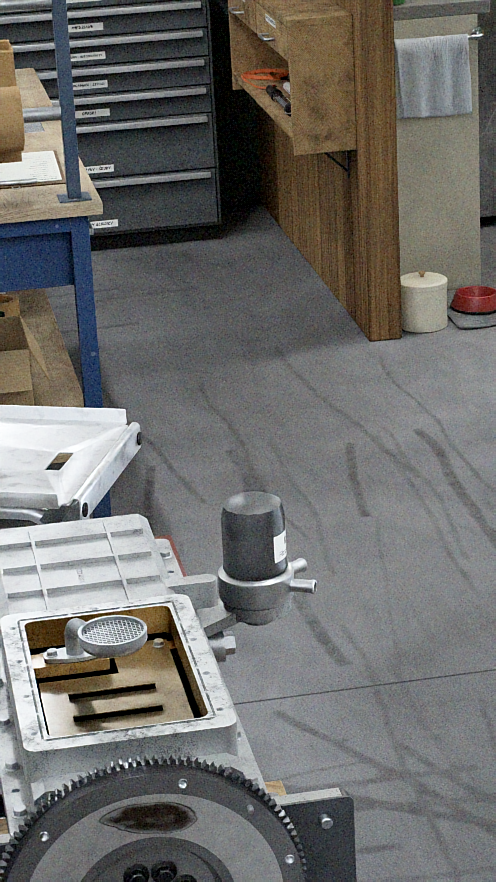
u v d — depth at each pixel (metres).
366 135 6.253
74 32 7.242
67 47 4.670
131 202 7.474
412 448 5.637
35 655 2.300
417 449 5.629
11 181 4.924
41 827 1.996
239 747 2.186
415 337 6.488
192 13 7.293
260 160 7.943
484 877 3.728
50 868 2.012
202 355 6.431
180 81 7.363
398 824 3.904
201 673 2.193
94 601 2.433
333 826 2.115
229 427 5.851
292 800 2.104
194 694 2.209
